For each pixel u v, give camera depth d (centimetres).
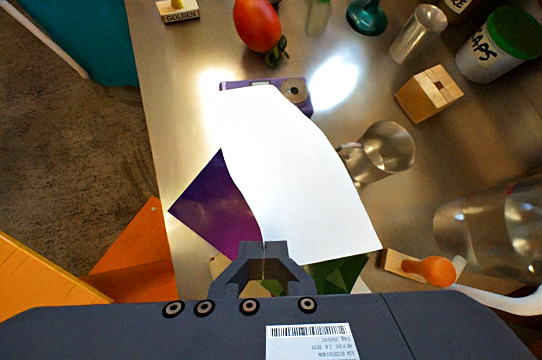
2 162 103.4
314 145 22.0
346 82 33.5
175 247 23.7
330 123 31.0
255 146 19.9
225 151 18.6
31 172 104.1
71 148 109.8
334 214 20.6
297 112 23.8
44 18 84.2
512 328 50.3
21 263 25.4
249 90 25.2
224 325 8.2
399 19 39.3
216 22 32.8
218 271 23.2
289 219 18.0
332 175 21.5
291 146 21.1
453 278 20.3
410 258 25.8
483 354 7.7
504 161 34.1
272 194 17.7
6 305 24.1
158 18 31.4
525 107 38.1
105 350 7.3
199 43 31.3
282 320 8.4
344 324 8.4
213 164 20.8
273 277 13.2
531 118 37.6
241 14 26.4
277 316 8.6
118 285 58.2
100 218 103.3
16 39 120.7
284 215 17.8
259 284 23.4
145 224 104.4
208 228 22.4
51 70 119.0
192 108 28.4
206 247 24.2
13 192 100.7
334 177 21.6
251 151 19.5
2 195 99.7
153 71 29.0
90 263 97.9
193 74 29.8
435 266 20.5
